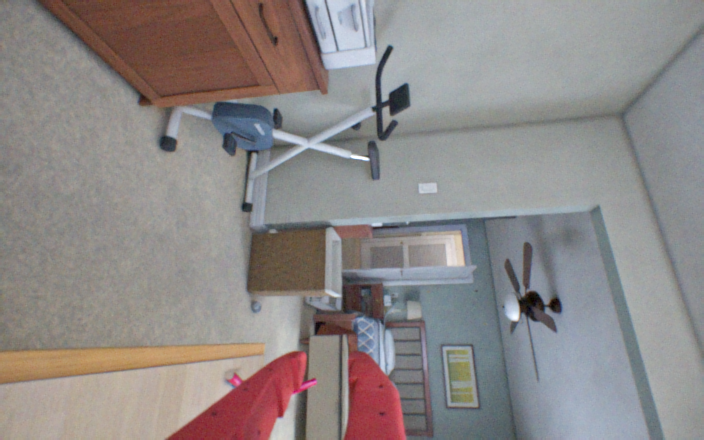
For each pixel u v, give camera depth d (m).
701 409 1.570
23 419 0.240
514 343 4.594
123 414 0.323
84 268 1.078
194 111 1.561
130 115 1.300
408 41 1.589
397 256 7.465
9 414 0.232
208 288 1.743
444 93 1.928
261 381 0.093
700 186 1.593
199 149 1.736
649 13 1.461
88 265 1.092
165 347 0.387
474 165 2.161
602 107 2.057
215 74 1.176
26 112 0.936
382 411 0.080
